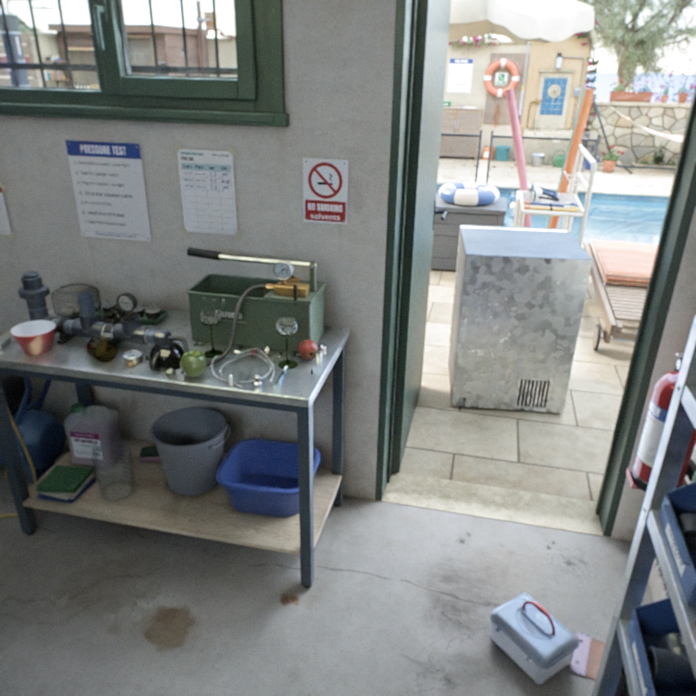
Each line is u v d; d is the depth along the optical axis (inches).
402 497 106.71
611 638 51.59
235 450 97.55
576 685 75.37
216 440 92.95
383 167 82.69
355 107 80.33
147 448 105.23
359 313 92.28
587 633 82.19
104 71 85.07
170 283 97.37
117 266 98.23
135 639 80.33
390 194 83.96
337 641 80.48
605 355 159.43
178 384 76.89
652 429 74.67
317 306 85.08
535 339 125.80
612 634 51.42
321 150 83.58
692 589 37.10
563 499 106.87
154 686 74.43
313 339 84.92
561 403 131.23
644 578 48.13
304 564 86.44
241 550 94.94
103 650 78.80
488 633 81.95
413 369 117.63
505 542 97.35
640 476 77.57
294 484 98.77
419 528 99.94
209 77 83.62
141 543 96.00
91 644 79.57
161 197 91.64
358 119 80.86
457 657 78.61
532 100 445.63
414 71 84.37
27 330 85.27
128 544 95.76
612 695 53.86
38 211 97.28
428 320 179.10
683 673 43.55
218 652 78.75
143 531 98.40
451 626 82.86
